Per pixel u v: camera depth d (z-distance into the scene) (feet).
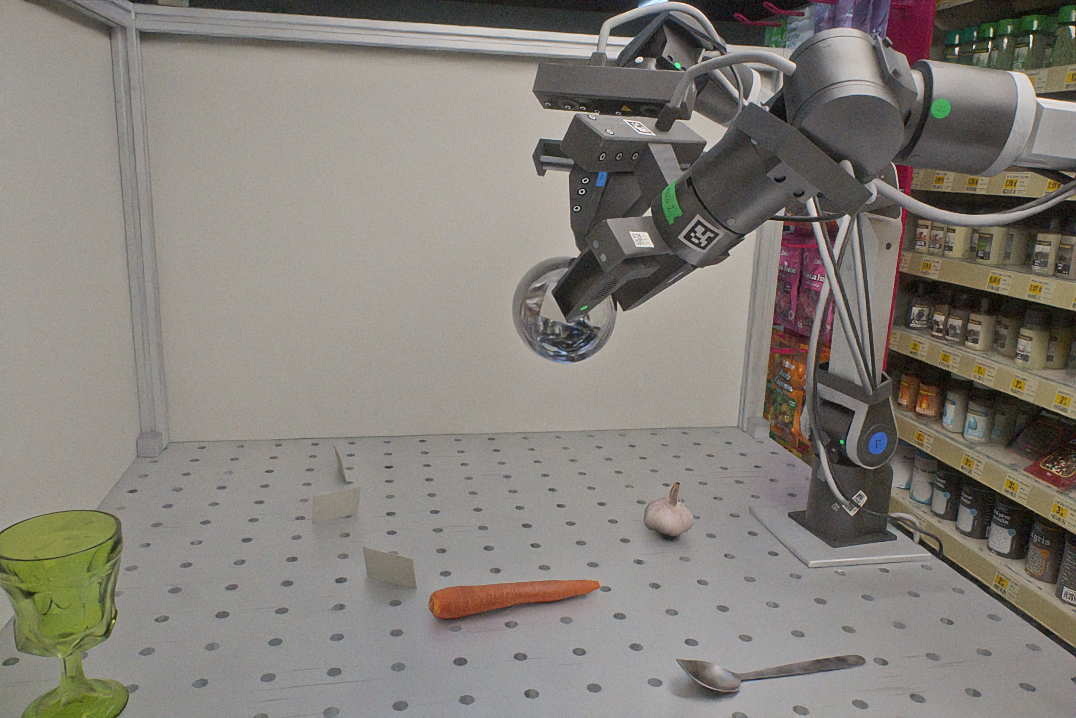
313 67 3.645
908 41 5.583
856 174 1.503
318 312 3.901
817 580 2.833
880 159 1.473
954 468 5.597
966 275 5.268
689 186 1.691
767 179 1.567
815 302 5.998
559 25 29.843
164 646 2.318
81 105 3.045
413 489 3.472
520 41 3.716
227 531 3.027
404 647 2.357
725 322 4.321
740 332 4.351
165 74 3.538
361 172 3.789
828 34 1.523
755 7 27.968
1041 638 2.529
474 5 29.147
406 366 4.045
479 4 29.170
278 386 3.946
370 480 3.549
